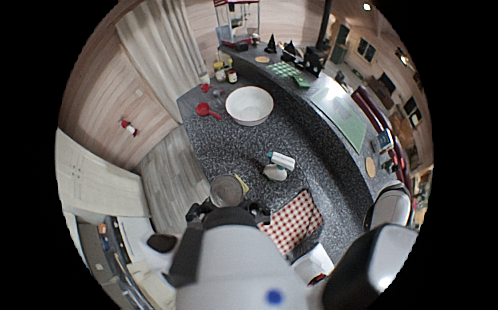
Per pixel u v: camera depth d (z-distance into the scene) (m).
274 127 0.621
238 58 0.657
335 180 0.480
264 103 0.647
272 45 0.598
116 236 0.413
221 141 0.615
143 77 0.851
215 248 0.051
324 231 0.393
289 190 0.495
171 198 1.393
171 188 1.449
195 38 0.884
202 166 0.572
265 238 0.070
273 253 0.053
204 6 0.530
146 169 1.600
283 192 0.495
